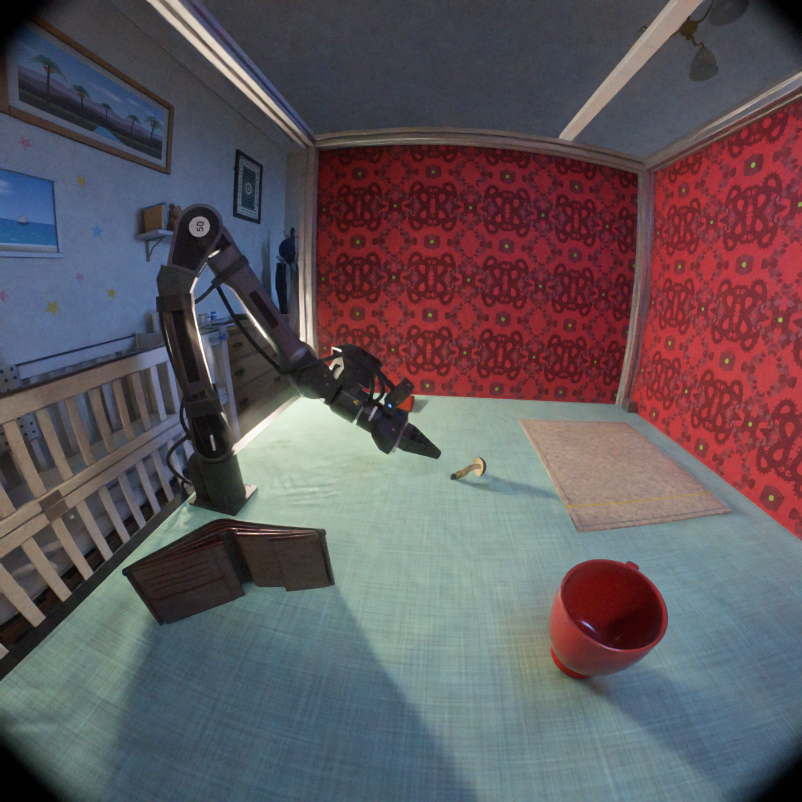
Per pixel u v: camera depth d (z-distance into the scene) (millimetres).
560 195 739
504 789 125
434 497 493
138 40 841
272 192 2664
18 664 139
